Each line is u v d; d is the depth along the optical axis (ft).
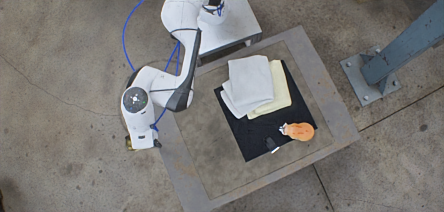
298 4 7.061
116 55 7.024
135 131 3.049
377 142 6.352
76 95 6.885
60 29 7.252
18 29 7.339
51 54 7.130
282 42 4.742
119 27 7.164
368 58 6.428
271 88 4.450
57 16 7.334
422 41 4.313
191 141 4.512
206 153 4.468
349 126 4.466
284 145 4.436
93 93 6.872
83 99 6.857
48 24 7.304
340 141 4.431
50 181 6.522
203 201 4.362
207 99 4.622
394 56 5.190
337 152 6.359
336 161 6.324
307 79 4.636
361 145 6.360
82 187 6.466
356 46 6.796
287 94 4.477
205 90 4.650
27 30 7.313
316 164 6.335
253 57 4.626
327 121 4.498
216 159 4.444
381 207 6.078
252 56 4.650
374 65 5.968
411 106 6.462
